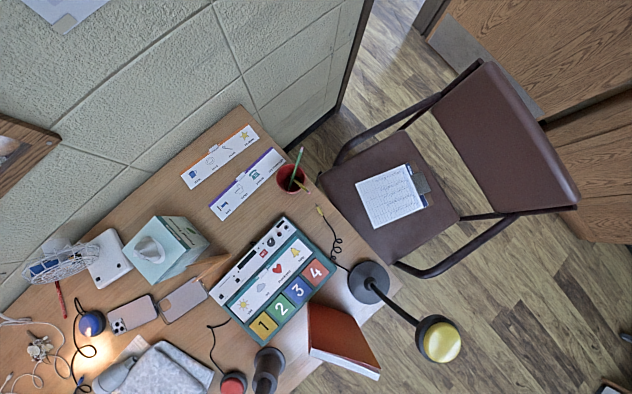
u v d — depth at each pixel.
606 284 1.296
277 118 0.919
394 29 1.528
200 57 0.435
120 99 0.383
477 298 1.281
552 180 0.529
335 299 0.563
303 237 0.551
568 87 0.989
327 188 0.899
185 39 0.382
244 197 0.593
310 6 0.530
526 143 0.549
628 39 0.692
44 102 0.294
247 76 0.583
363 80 1.466
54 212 0.459
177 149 0.616
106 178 0.503
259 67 0.588
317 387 1.204
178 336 0.544
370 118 1.428
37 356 0.517
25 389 0.512
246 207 0.592
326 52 0.766
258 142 0.617
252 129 0.620
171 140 0.570
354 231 0.587
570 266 1.312
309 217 0.591
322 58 0.780
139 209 0.587
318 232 0.586
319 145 1.398
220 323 0.551
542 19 0.904
